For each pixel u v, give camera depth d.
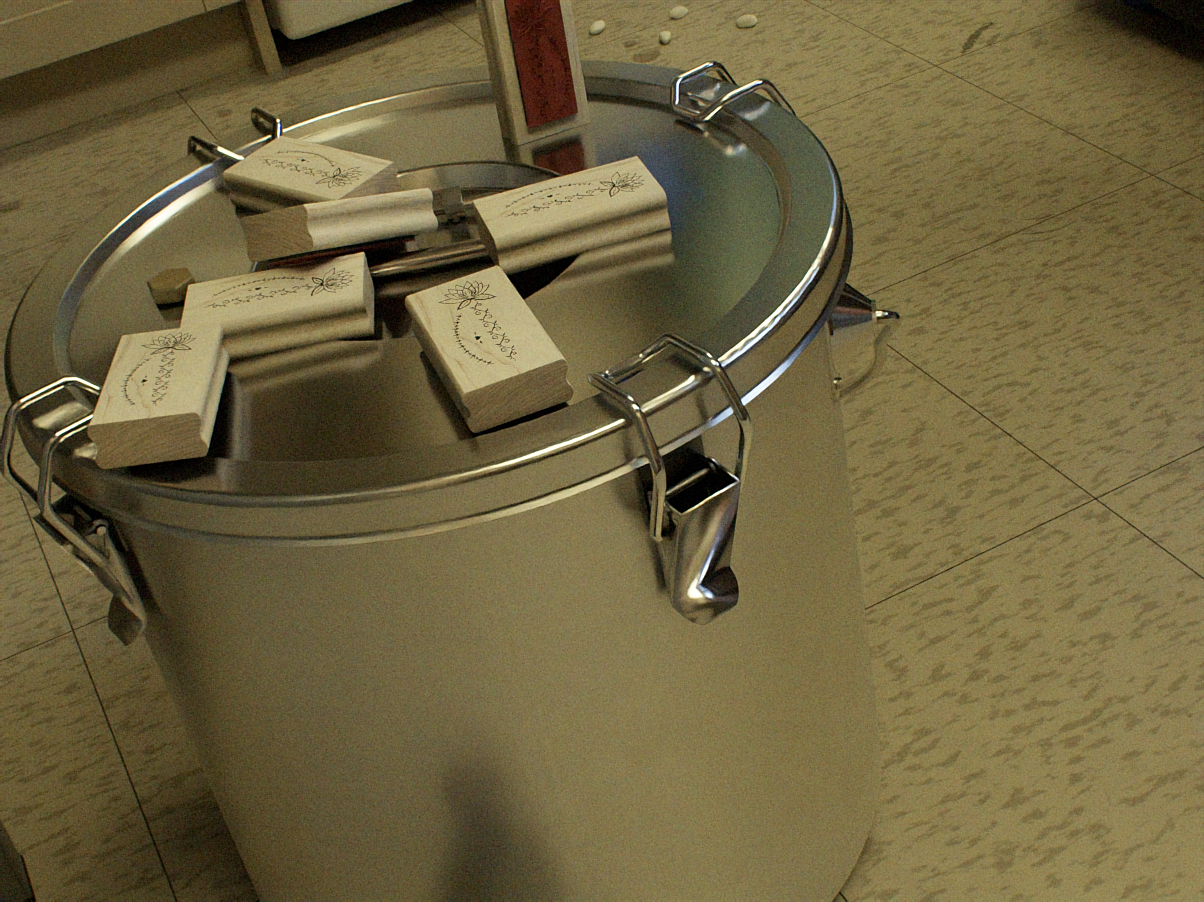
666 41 1.834
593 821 0.758
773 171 0.794
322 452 0.671
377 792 0.747
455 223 0.821
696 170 0.806
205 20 1.935
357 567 0.670
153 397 0.666
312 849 0.794
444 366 0.664
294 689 0.722
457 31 1.964
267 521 0.647
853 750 0.868
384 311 0.766
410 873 0.776
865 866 0.923
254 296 0.738
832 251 0.722
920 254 1.413
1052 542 1.105
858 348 0.786
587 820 0.757
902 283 1.382
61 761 1.093
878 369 0.882
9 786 1.082
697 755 0.763
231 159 0.887
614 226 0.757
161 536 0.701
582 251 0.757
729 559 0.713
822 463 0.774
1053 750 0.966
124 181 1.785
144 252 0.833
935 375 1.274
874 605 1.086
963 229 1.434
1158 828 0.912
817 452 0.766
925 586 1.092
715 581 0.713
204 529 0.661
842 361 0.783
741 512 0.720
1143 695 0.988
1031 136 1.543
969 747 0.978
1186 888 0.879
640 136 0.844
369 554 0.665
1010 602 1.068
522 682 0.707
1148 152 1.486
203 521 0.658
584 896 0.782
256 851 0.842
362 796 0.752
